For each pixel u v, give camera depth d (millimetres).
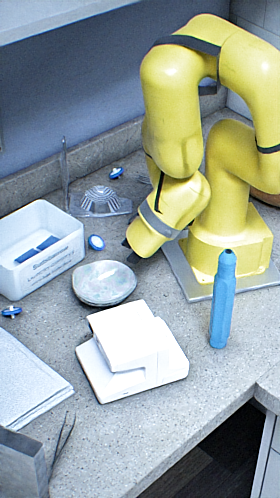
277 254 1512
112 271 1390
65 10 1043
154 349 1172
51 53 1400
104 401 1189
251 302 1405
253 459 2270
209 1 1665
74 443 1142
